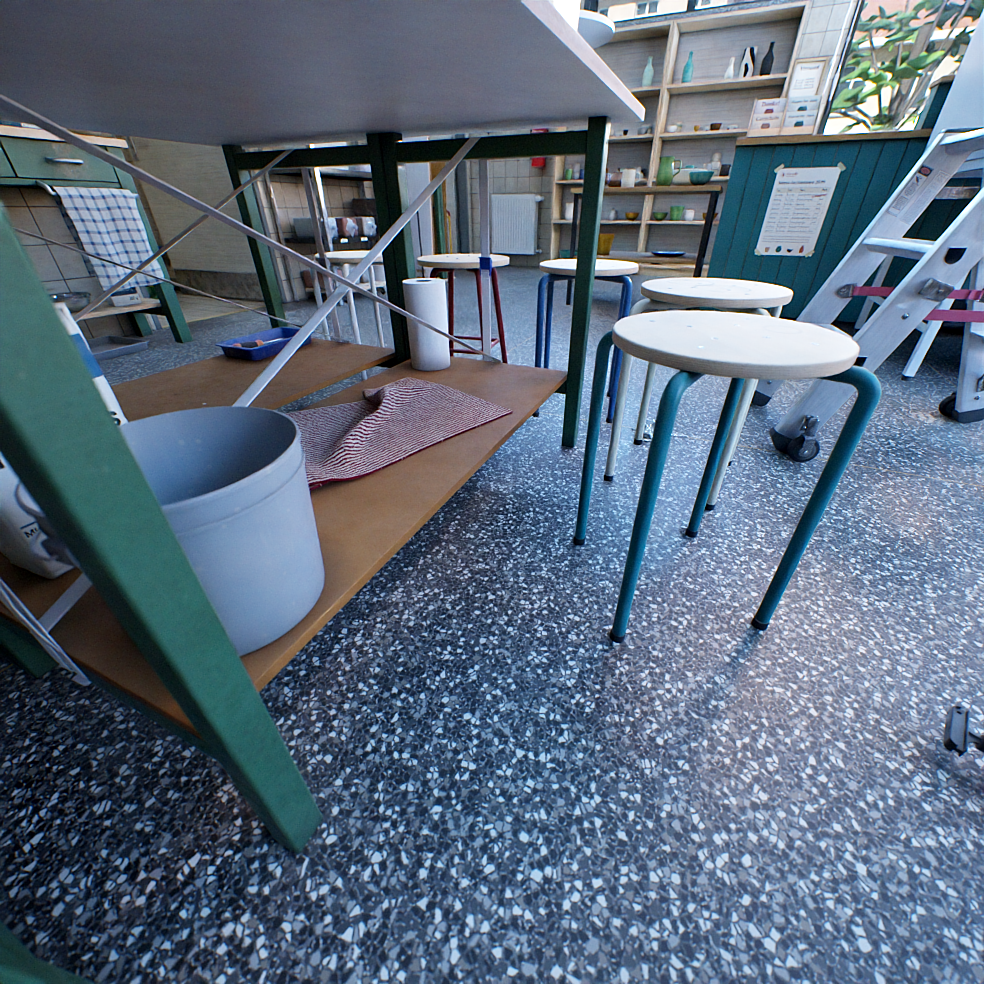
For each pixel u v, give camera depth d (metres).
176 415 0.484
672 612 0.773
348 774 0.552
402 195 1.150
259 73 0.614
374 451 0.815
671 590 0.818
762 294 0.850
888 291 1.316
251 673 0.429
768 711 0.620
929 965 0.412
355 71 0.605
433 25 0.455
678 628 0.743
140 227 2.002
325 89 0.695
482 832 0.500
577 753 0.573
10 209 1.961
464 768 0.557
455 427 0.905
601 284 4.181
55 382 0.209
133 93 0.717
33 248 2.053
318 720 0.610
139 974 0.407
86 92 0.711
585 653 0.702
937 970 0.409
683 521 0.999
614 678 0.664
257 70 0.600
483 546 0.925
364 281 3.599
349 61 0.565
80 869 0.472
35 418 0.206
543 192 4.998
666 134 4.087
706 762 0.563
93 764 0.562
